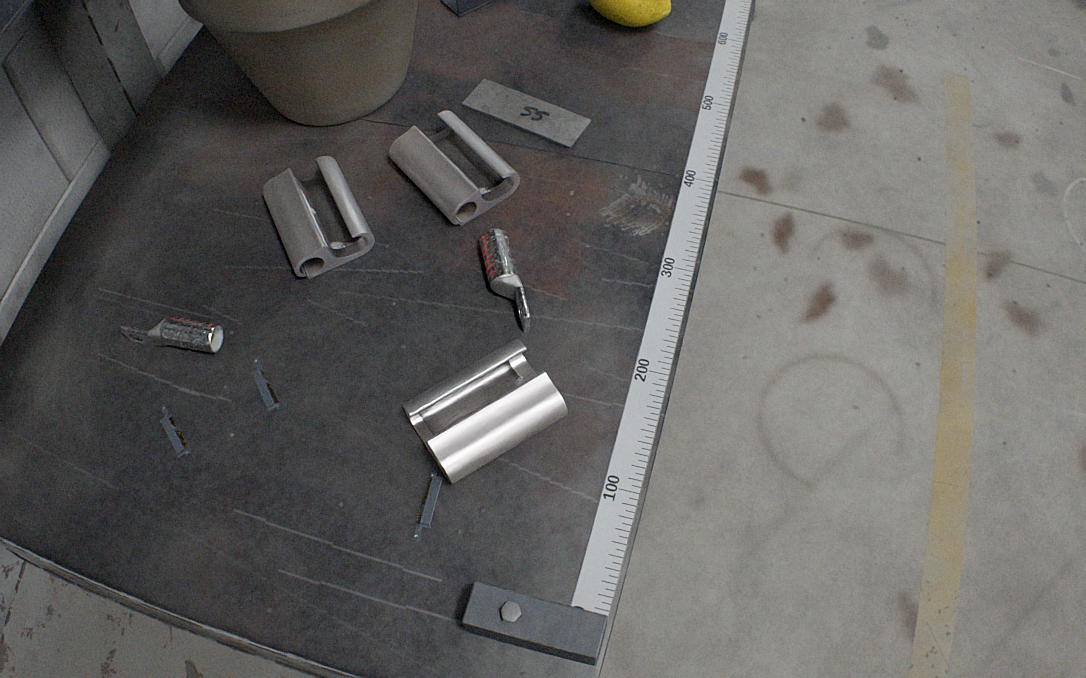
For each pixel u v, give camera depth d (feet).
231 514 2.061
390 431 2.165
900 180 6.217
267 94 2.542
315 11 2.084
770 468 5.147
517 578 1.978
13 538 2.019
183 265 2.434
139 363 2.276
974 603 4.676
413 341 2.289
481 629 1.823
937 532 4.904
